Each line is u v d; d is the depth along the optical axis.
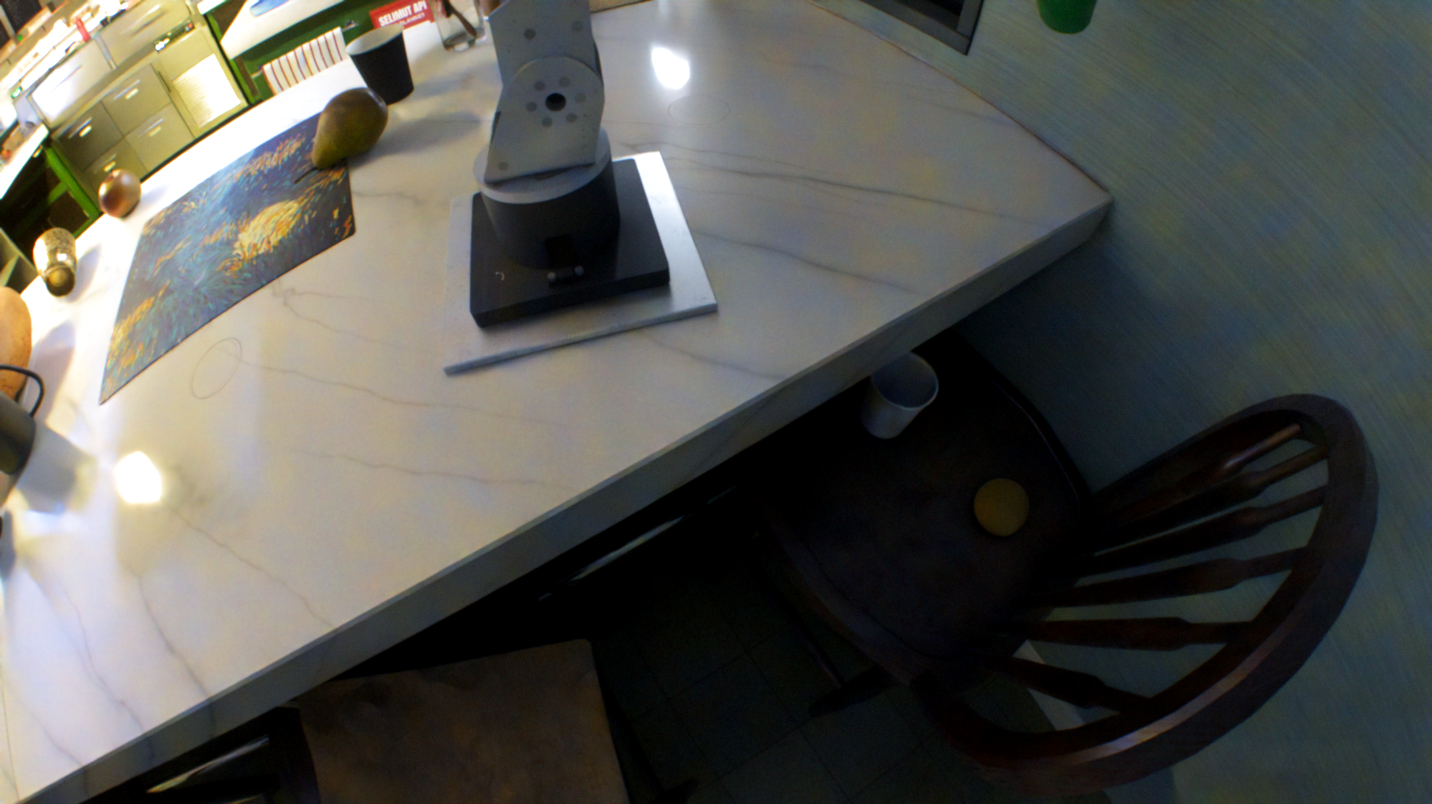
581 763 0.459
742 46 0.594
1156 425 0.544
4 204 1.322
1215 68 0.292
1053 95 0.469
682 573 1.186
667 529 0.966
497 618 0.530
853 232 0.415
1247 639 0.184
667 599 1.157
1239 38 0.254
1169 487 0.441
